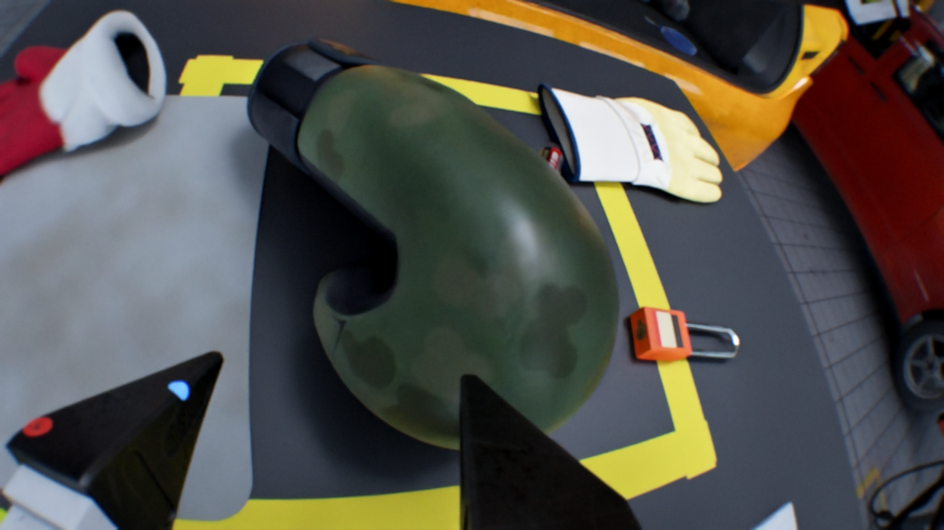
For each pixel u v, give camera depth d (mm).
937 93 2312
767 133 1072
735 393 325
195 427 86
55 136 205
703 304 370
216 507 166
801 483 295
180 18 347
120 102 218
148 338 197
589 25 716
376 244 287
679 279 375
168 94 292
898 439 1679
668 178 420
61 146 215
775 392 345
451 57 442
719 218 463
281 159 297
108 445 55
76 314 182
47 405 149
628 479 252
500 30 519
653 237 393
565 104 413
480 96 417
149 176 247
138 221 228
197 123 284
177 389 81
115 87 211
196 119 285
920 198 1815
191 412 86
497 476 67
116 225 220
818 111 2627
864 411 1655
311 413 215
